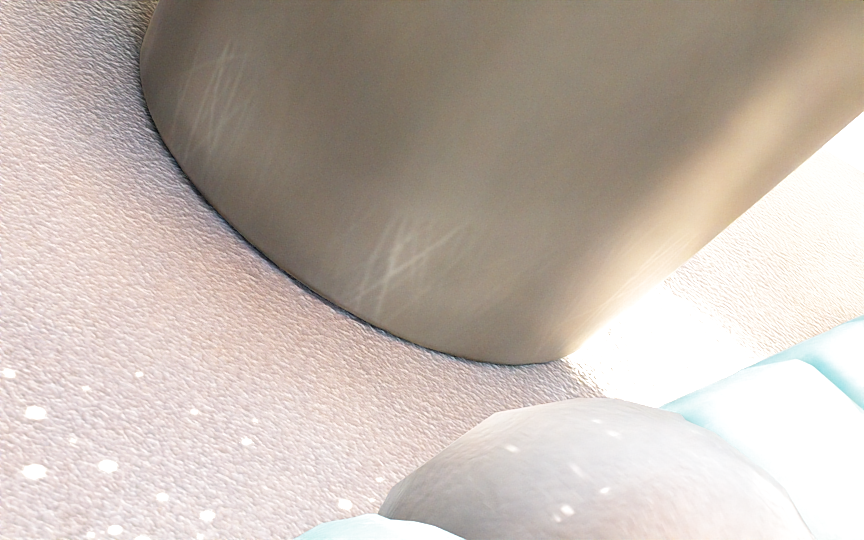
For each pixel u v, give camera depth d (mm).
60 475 304
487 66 353
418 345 412
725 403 55
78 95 411
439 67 357
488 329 407
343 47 367
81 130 400
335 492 347
